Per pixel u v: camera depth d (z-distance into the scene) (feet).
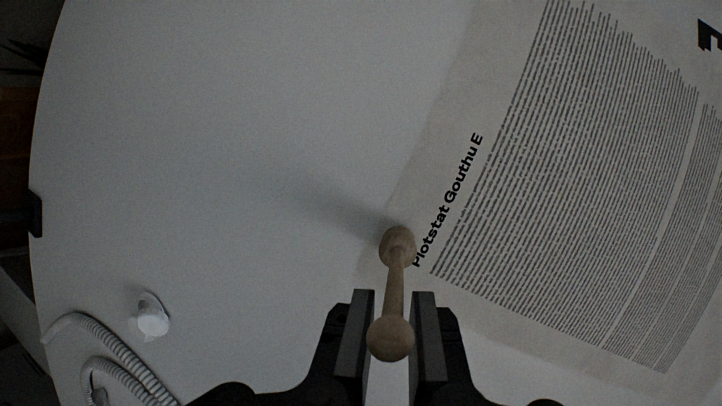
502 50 0.482
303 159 0.563
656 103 0.425
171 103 0.609
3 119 1.318
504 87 0.489
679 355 0.441
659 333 0.453
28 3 2.220
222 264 0.613
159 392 0.667
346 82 0.538
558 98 0.471
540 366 0.515
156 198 0.636
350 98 0.539
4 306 1.932
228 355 0.638
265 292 0.600
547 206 0.493
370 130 0.538
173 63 0.602
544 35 0.463
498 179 0.506
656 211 0.444
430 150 0.522
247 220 0.593
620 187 0.460
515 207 0.504
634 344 0.468
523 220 0.503
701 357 0.425
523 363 0.521
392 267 0.355
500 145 0.500
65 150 0.715
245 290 0.609
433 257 0.536
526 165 0.494
